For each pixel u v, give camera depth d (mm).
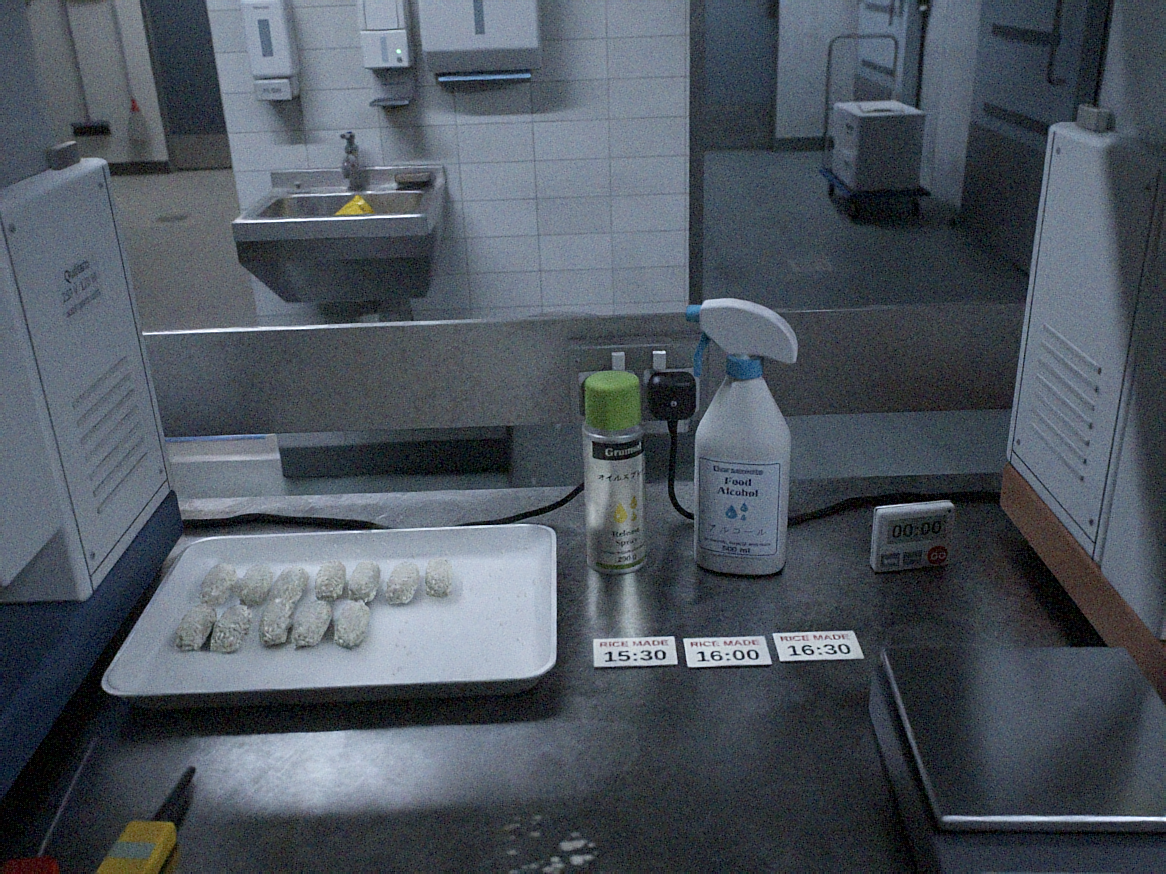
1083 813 663
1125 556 853
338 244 2601
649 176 2937
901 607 992
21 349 816
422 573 1074
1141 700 759
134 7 7739
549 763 817
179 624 967
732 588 1032
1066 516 957
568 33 2791
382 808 780
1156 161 793
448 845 746
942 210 6205
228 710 889
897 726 766
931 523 1032
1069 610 978
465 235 2998
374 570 1042
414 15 2772
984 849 660
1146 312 813
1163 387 788
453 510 1197
